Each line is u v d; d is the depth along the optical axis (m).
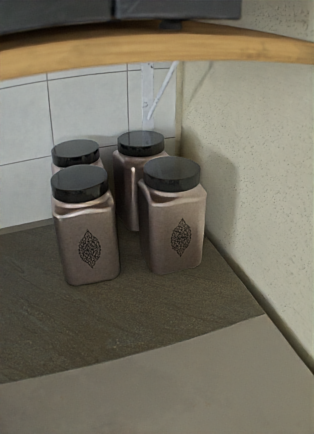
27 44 0.246
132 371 0.448
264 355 0.469
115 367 0.453
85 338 0.488
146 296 0.562
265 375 0.441
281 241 0.503
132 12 0.241
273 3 0.387
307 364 0.482
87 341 0.484
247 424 0.381
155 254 0.574
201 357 0.469
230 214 0.635
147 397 0.416
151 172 0.531
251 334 0.501
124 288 0.575
